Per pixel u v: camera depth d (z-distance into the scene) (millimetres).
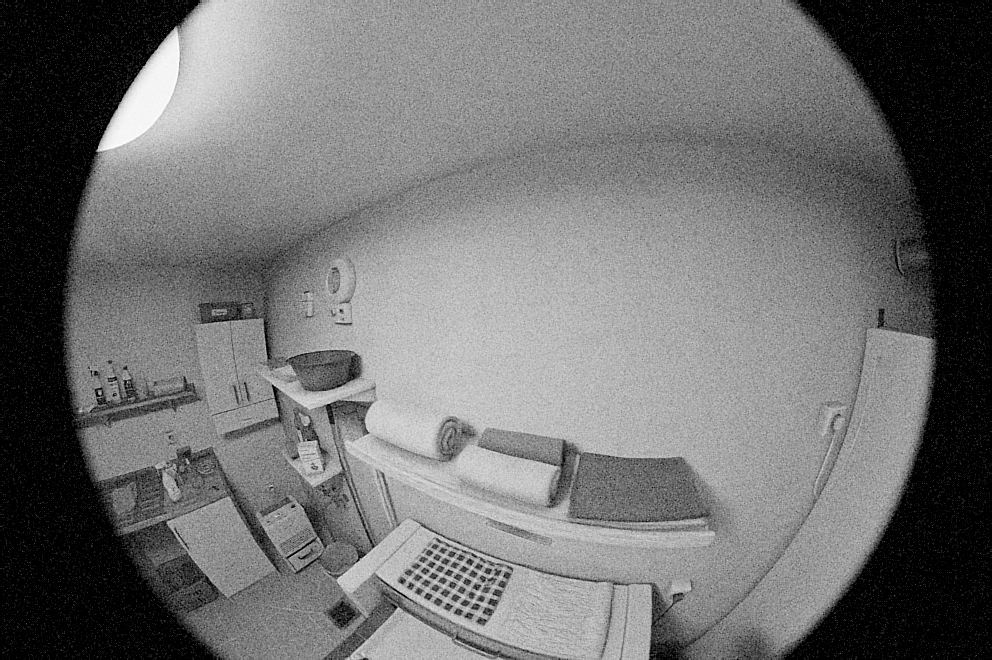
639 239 439
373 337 781
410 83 264
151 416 480
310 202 611
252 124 220
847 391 207
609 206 456
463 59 229
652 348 449
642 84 244
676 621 380
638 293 452
